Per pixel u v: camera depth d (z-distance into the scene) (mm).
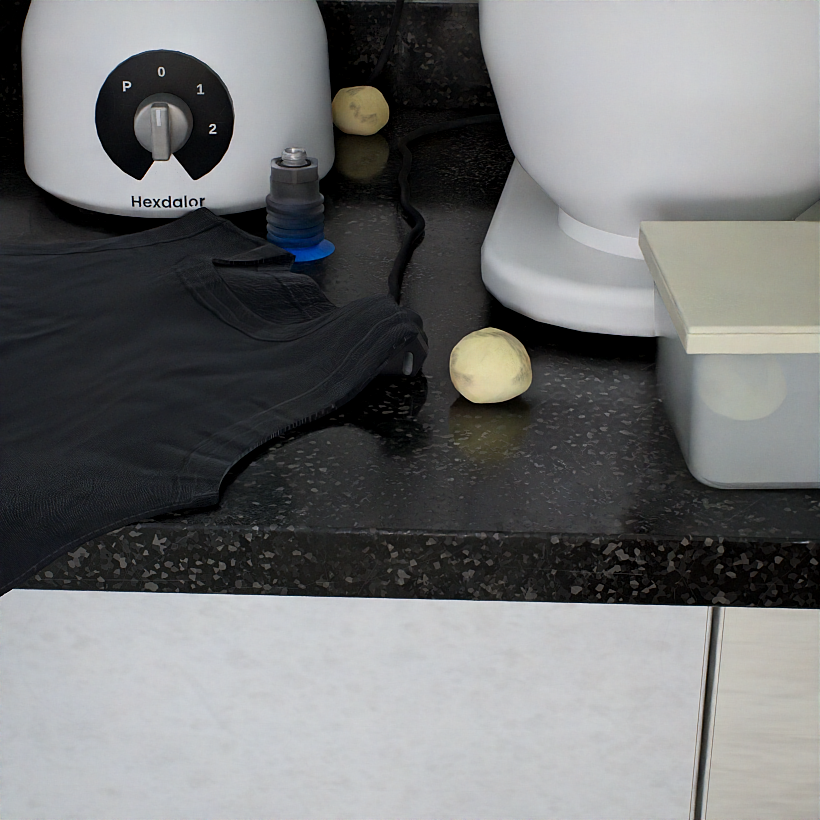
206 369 790
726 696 736
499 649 730
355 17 1179
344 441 744
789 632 723
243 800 765
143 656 737
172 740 754
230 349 816
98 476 698
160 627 731
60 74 958
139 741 755
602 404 779
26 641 736
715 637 731
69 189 979
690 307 682
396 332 781
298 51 975
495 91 862
